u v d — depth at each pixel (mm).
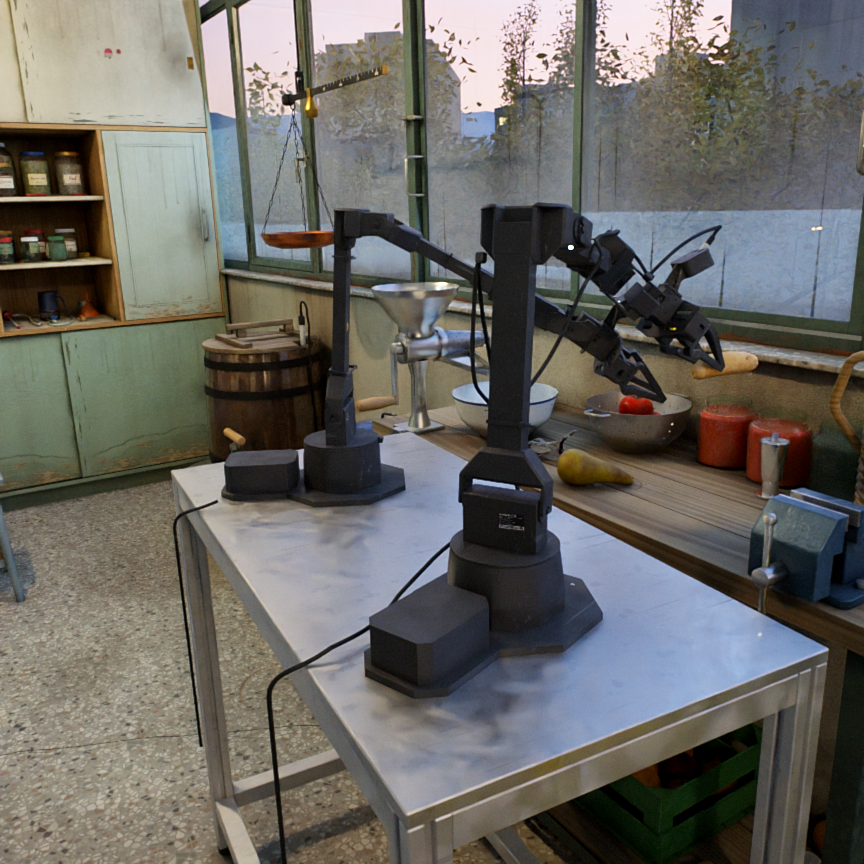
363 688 782
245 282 3709
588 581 990
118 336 3705
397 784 651
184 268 3790
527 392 865
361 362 2851
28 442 3610
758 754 1491
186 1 3557
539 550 881
